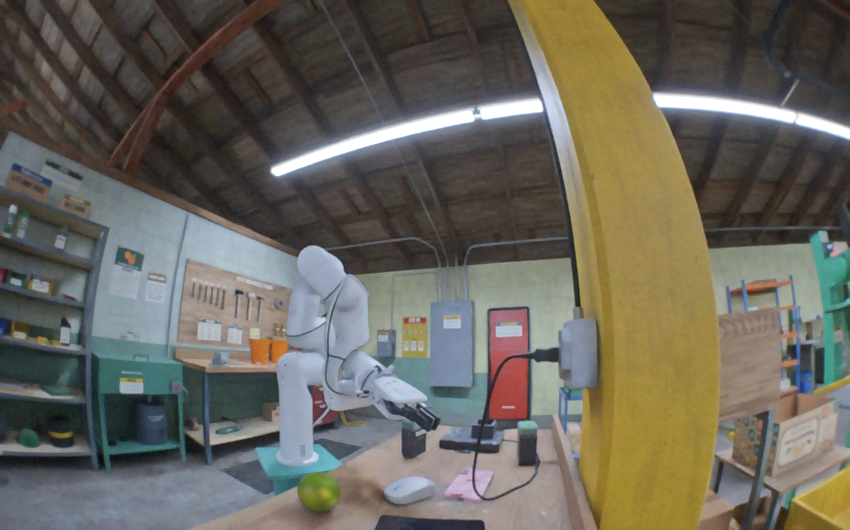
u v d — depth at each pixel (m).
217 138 3.105
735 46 1.077
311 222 4.508
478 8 1.746
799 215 1.994
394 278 4.922
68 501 0.602
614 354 0.326
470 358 4.045
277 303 3.713
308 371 0.770
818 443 0.288
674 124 2.113
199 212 2.671
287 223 4.519
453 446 0.765
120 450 1.300
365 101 2.669
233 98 2.513
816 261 0.627
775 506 0.289
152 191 2.111
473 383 4.079
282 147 3.247
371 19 1.918
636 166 0.356
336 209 4.184
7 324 0.696
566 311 3.847
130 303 1.917
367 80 2.459
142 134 1.939
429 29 1.969
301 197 3.694
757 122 1.574
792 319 2.146
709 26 1.123
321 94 2.611
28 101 1.470
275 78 2.430
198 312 2.634
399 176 3.471
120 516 0.791
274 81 2.461
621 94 0.380
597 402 0.361
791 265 2.342
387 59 2.222
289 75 2.247
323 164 3.460
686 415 0.267
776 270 2.497
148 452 1.709
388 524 0.367
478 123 2.747
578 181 0.426
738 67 1.172
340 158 3.086
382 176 3.500
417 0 1.734
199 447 2.203
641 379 0.305
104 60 1.729
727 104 1.431
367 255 5.137
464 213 3.941
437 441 0.843
